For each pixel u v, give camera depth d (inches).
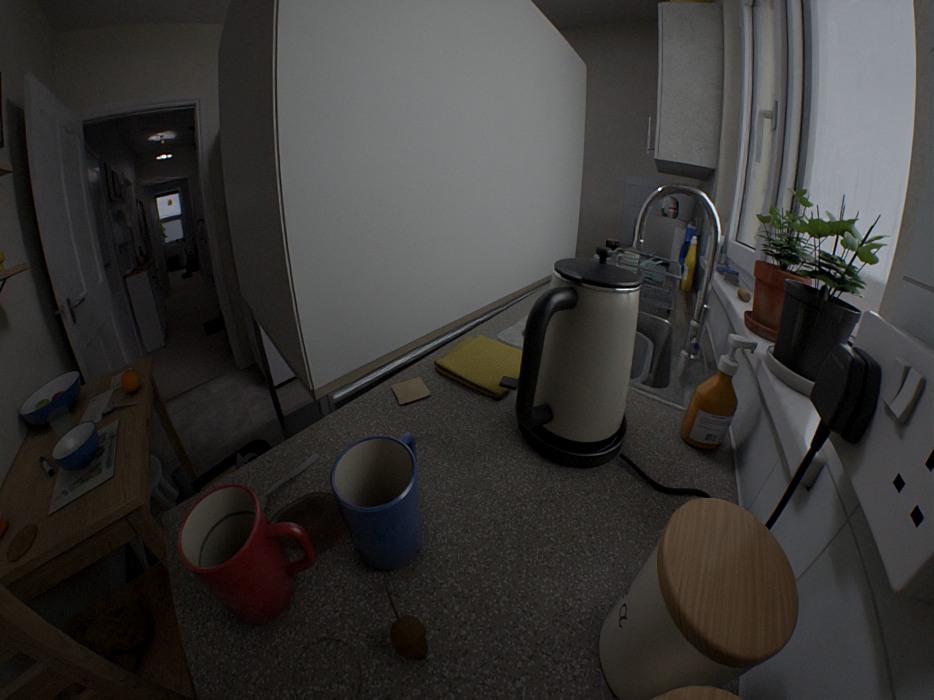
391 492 12.00
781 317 10.04
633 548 10.17
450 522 11.86
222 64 27.13
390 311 26.61
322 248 19.88
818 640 2.80
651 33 60.32
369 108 19.38
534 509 12.38
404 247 26.02
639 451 14.99
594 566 9.78
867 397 3.13
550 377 14.53
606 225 90.73
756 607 3.48
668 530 5.71
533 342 11.85
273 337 28.86
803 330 8.46
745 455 12.17
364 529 8.53
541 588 9.26
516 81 32.07
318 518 11.37
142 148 115.65
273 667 5.99
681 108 39.10
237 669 5.52
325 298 21.11
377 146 20.99
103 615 9.73
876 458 2.61
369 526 8.43
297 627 7.35
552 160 44.36
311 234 18.91
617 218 87.59
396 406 18.71
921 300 2.23
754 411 12.56
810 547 4.73
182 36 43.42
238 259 38.61
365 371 26.18
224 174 36.16
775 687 3.27
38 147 15.03
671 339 27.94
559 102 41.97
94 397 22.97
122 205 86.78
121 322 67.58
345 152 19.10
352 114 18.51
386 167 22.22
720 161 36.32
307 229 18.57
